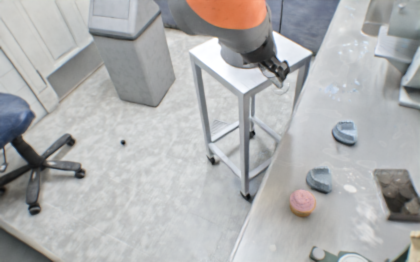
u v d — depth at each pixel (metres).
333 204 0.719
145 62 2.004
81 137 2.150
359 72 1.033
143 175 1.891
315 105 0.943
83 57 2.518
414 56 0.870
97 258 1.566
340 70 1.047
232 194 1.754
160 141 2.068
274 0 2.294
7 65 1.968
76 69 2.488
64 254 1.593
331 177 0.753
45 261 0.196
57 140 1.986
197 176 1.855
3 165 1.524
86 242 1.628
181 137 2.078
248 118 1.209
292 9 2.282
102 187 1.855
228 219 1.654
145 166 1.936
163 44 2.181
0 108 1.568
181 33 2.992
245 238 0.680
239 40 0.527
